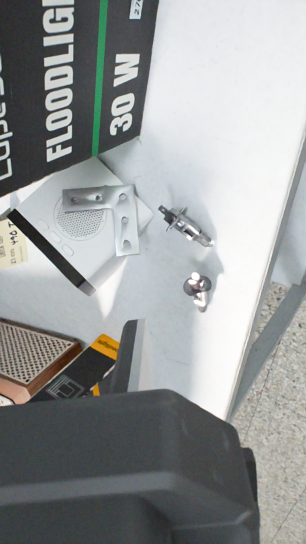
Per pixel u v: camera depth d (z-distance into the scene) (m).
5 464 0.077
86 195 0.335
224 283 0.339
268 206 0.279
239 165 0.276
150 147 0.311
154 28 0.259
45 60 0.201
